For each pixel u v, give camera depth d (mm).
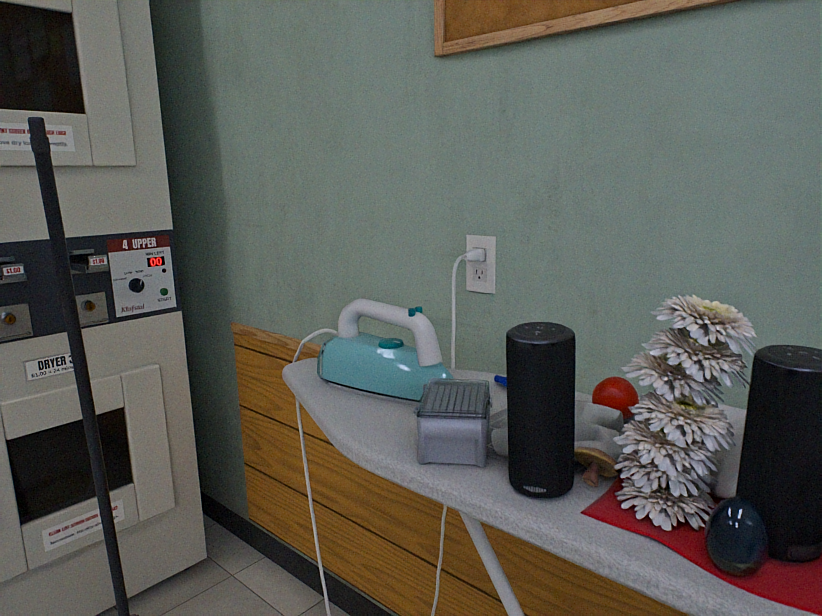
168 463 1761
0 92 1865
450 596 1417
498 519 635
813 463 499
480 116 1139
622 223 989
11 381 1466
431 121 1219
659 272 962
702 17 860
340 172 1429
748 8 821
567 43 1000
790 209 828
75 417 1552
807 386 487
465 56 1138
